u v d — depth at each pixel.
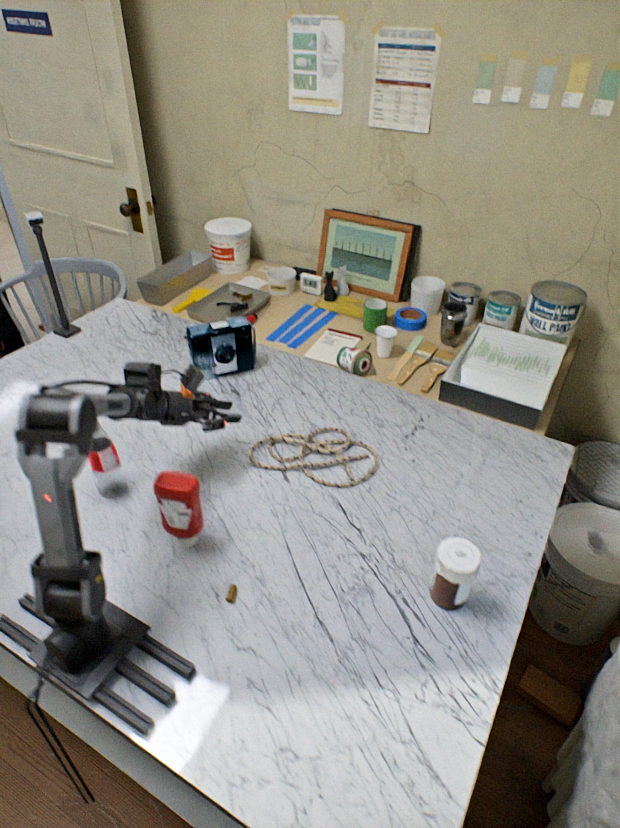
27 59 2.171
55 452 1.321
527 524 1.163
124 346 1.699
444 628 0.976
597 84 1.545
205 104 2.185
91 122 2.164
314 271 2.273
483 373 1.681
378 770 0.801
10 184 2.646
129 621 0.951
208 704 0.870
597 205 1.697
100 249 2.541
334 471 1.281
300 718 0.855
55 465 0.741
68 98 2.163
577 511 1.788
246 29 1.949
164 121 2.323
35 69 2.176
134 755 1.340
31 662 0.921
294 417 1.436
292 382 1.559
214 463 1.297
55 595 0.821
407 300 2.133
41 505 0.760
